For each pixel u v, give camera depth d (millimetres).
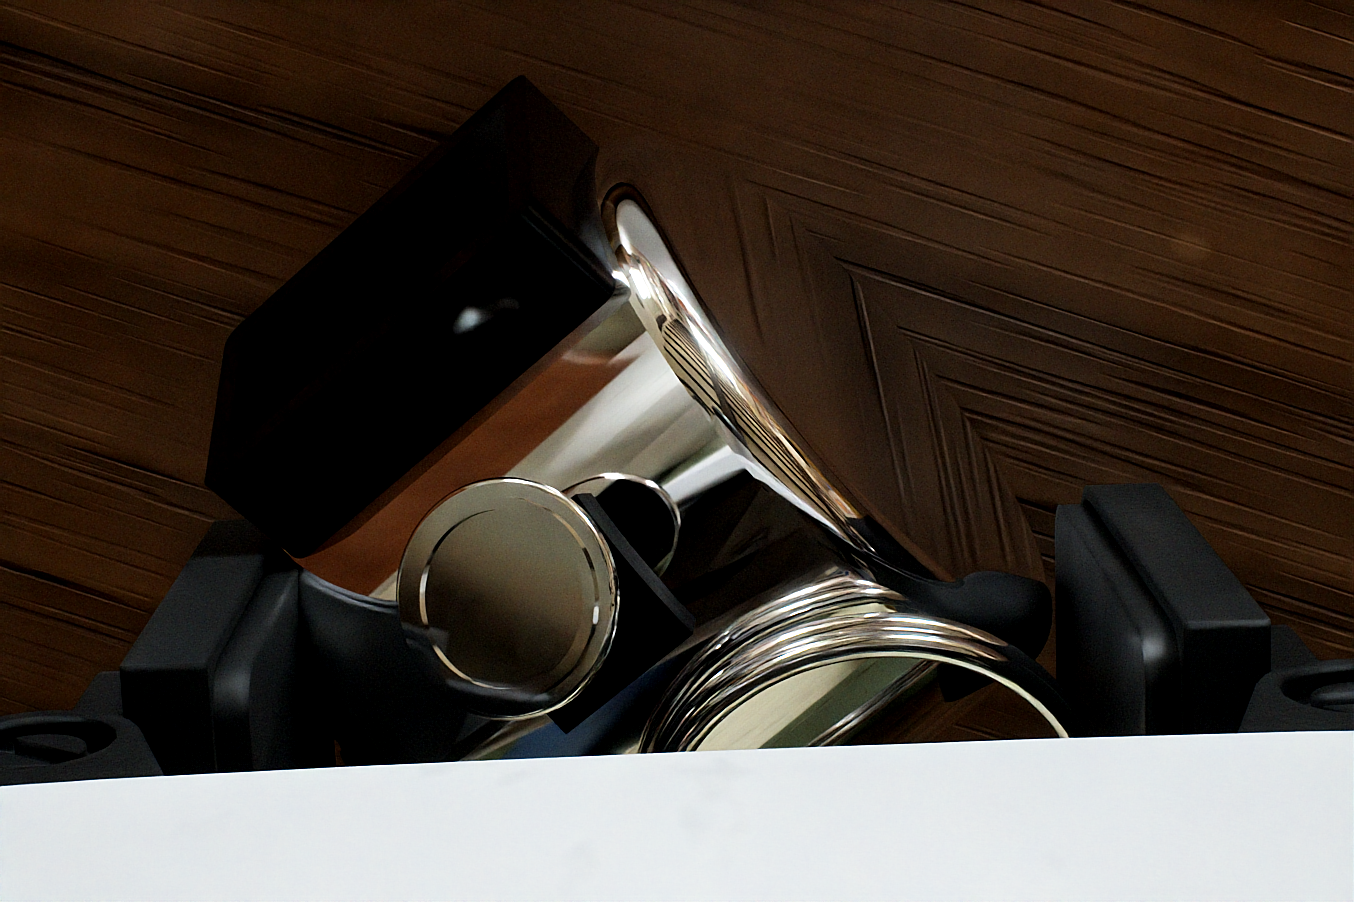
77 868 111
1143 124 211
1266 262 213
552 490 171
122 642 235
